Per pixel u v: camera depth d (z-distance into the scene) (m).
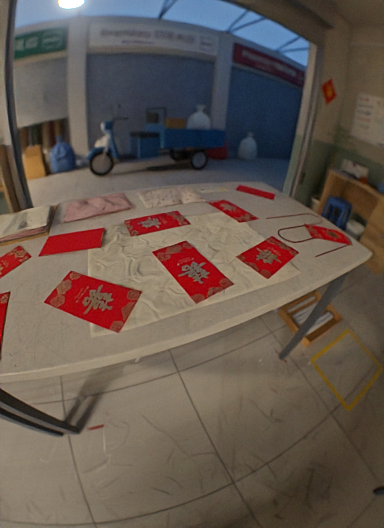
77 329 0.287
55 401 0.727
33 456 0.480
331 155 2.254
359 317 1.235
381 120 1.415
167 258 0.433
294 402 0.809
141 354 0.286
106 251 0.446
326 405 0.771
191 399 0.839
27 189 1.302
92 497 0.412
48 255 0.422
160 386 0.880
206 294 0.365
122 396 0.817
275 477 0.521
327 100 1.719
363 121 1.633
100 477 0.495
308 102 1.696
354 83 1.497
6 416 0.340
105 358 0.259
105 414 0.733
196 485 0.516
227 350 1.062
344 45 1.241
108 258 0.427
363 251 0.536
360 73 1.351
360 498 0.314
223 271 0.420
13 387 0.712
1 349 0.228
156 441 0.667
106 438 0.644
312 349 1.054
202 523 0.371
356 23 0.918
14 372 0.207
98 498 0.415
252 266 0.433
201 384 0.902
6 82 0.714
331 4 0.734
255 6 0.843
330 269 0.449
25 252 0.420
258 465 0.578
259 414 0.776
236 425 0.738
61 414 0.684
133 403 0.797
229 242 0.507
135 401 0.806
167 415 0.768
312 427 0.690
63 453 0.539
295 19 0.953
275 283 0.399
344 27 1.058
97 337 0.281
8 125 0.864
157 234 0.513
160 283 0.382
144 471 0.551
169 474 0.551
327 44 1.223
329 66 1.422
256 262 0.444
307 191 2.519
